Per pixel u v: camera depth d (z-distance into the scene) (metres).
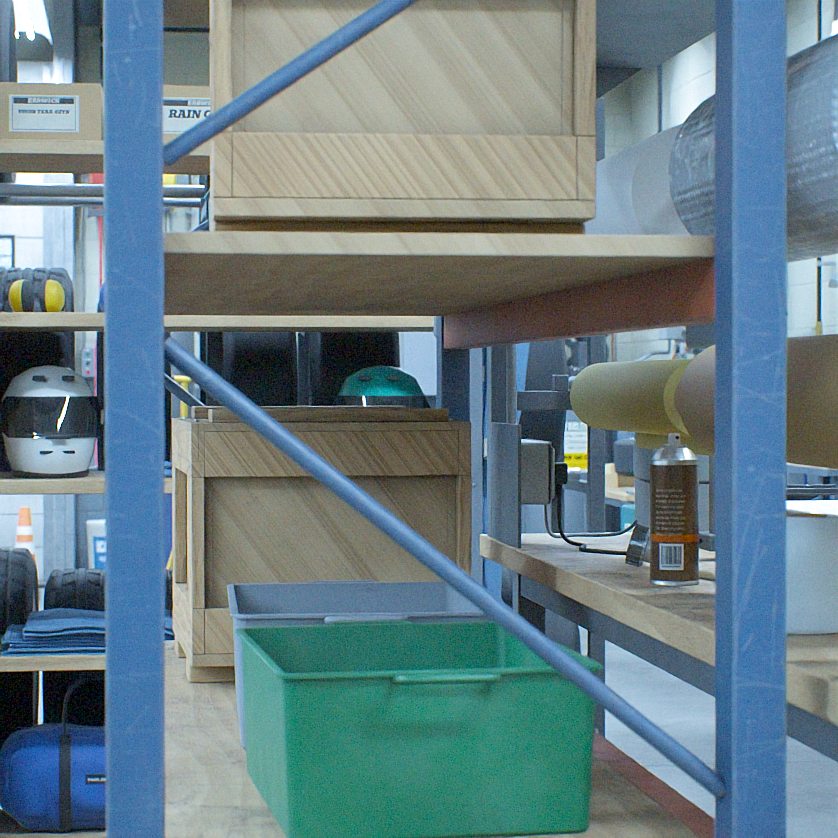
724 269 1.897
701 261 1.988
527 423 5.465
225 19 2.074
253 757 2.233
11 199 5.641
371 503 1.854
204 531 2.972
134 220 1.800
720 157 1.909
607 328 2.376
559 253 1.914
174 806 2.142
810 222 2.229
